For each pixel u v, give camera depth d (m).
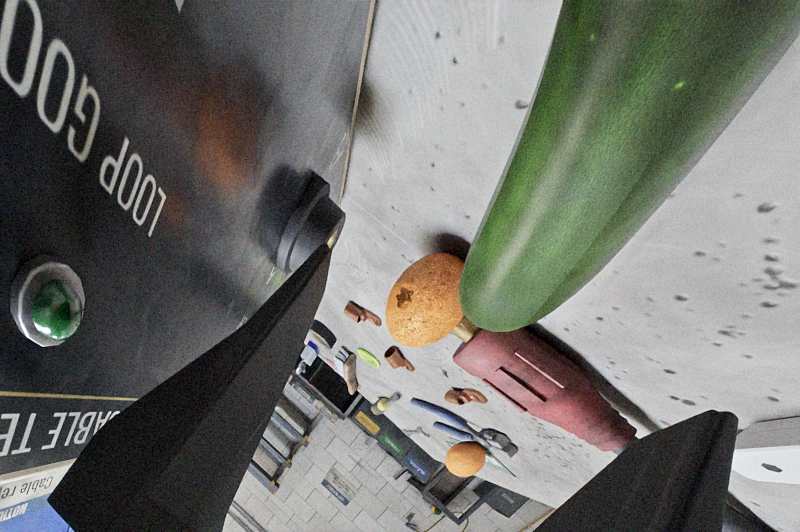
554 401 0.201
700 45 0.056
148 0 0.057
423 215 0.194
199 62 0.072
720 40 0.055
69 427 0.114
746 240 0.102
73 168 0.063
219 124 0.088
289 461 3.323
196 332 0.155
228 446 0.083
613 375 0.186
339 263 0.332
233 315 0.183
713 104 0.064
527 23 0.099
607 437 0.198
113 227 0.079
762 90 0.079
